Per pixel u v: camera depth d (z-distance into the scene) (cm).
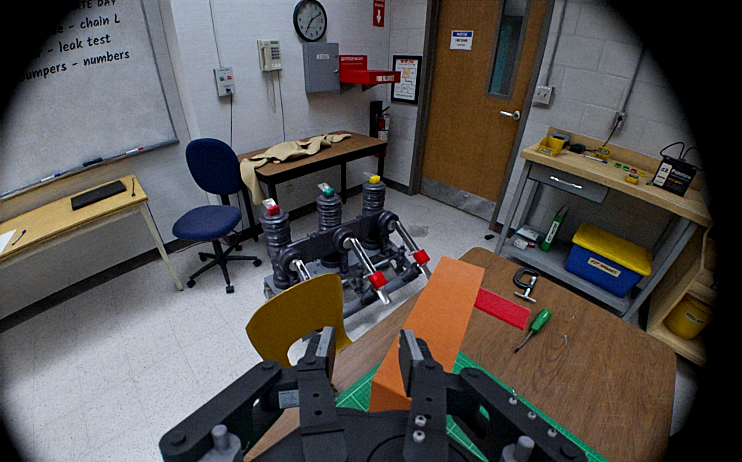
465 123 239.4
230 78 171.4
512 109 204.3
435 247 233.5
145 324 169.8
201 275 208.3
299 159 187.8
